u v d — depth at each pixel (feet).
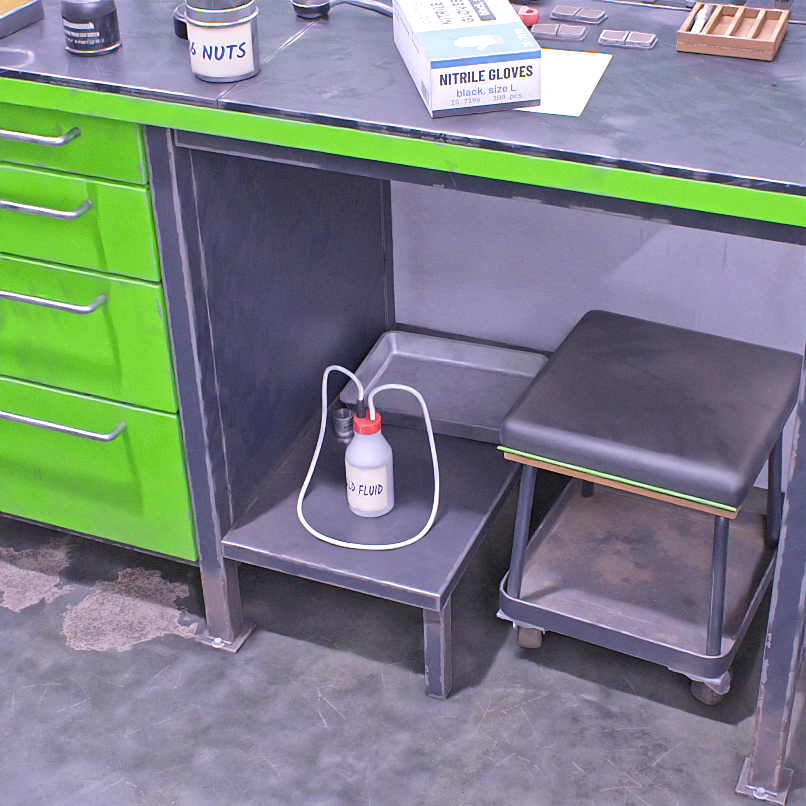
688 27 6.109
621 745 7.012
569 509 7.871
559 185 5.458
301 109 5.731
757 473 6.425
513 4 6.360
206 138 6.080
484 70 5.564
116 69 6.099
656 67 5.958
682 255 7.963
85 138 6.297
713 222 5.428
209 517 7.188
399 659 7.509
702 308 8.080
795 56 6.008
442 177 5.758
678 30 6.265
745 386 6.811
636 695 7.265
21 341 7.058
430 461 7.706
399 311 8.848
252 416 7.309
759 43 5.951
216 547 7.276
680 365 6.964
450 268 8.558
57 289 6.800
